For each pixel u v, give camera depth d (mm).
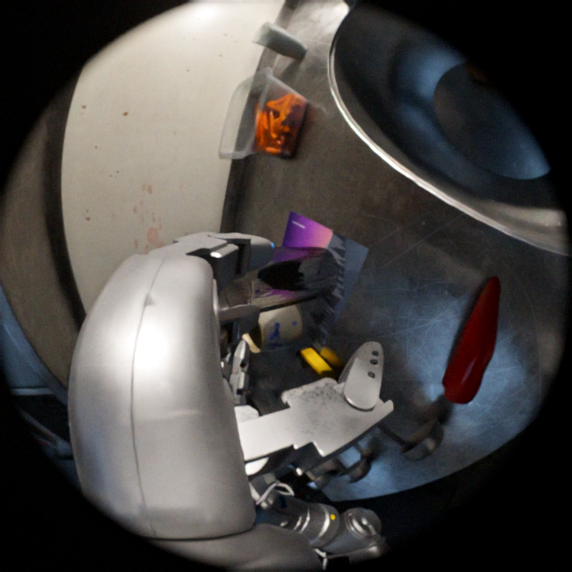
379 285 225
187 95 288
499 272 107
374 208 216
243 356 274
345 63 105
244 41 242
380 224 213
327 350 308
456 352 126
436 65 78
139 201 372
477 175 101
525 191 63
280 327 323
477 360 100
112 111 209
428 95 110
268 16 195
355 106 119
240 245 120
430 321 174
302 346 357
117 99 198
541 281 67
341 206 255
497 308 98
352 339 266
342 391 62
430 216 162
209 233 110
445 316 160
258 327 404
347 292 265
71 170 219
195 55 222
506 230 51
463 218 132
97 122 202
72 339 286
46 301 196
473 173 104
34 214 144
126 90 197
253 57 287
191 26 151
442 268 160
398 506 452
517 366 83
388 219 203
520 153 56
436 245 162
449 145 117
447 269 155
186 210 459
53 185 188
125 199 347
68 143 179
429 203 160
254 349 349
